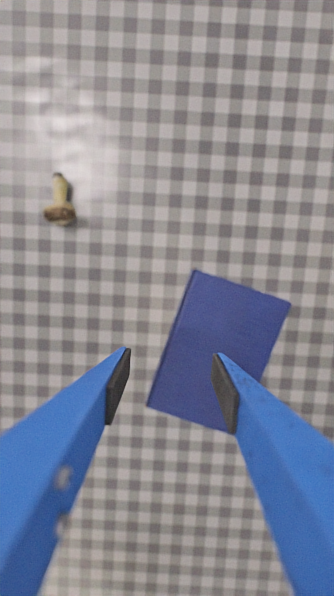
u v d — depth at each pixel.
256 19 0.271
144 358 0.312
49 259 0.300
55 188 0.276
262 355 0.299
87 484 0.330
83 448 0.050
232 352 0.299
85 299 0.305
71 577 0.345
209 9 0.271
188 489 0.330
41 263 0.301
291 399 0.315
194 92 0.280
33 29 0.274
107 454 0.325
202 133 0.284
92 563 0.342
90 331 0.309
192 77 0.278
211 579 0.343
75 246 0.298
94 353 0.312
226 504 0.331
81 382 0.066
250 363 0.300
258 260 0.298
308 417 0.318
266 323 0.295
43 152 0.288
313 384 0.313
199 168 0.288
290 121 0.282
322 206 0.291
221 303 0.293
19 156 0.288
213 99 0.280
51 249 0.299
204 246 0.297
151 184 0.290
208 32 0.273
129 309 0.306
